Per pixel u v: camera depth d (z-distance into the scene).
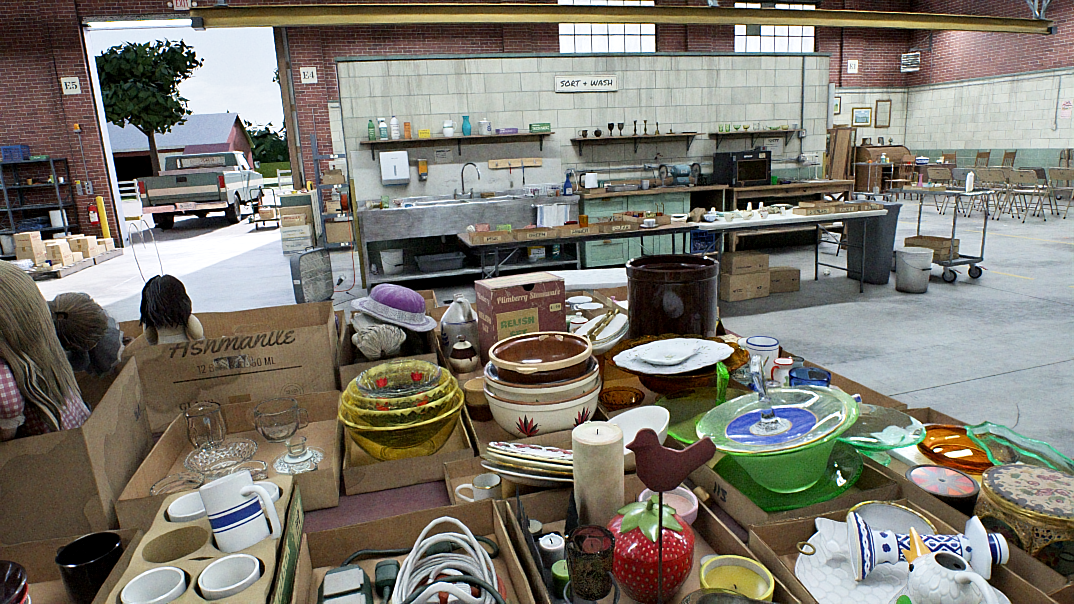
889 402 1.239
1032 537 0.740
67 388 0.958
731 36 14.292
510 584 0.824
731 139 7.522
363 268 6.732
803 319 4.732
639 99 7.115
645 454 0.650
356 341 1.506
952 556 0.622
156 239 13.299
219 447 1.276
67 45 10.925
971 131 14.158
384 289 1.618
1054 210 10.377
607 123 7.078
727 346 1.399
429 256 6.731
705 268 1.562
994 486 0.803
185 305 1.368
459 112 6.630
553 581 0.789
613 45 13.789
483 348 1.665
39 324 0.872
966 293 5.228
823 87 7.692
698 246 7.266
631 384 1.507
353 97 6.327
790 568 0.822
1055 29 6.830
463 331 1.727
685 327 1.583
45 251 9.464
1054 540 0.733
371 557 0.894
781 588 0.716
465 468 1.103
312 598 0.813
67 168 11.445
